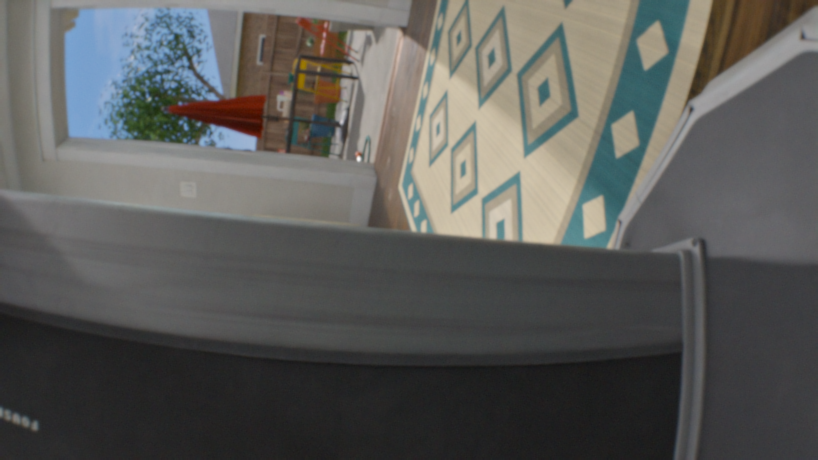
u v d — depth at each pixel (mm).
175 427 200
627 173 717
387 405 225
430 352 237
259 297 227
